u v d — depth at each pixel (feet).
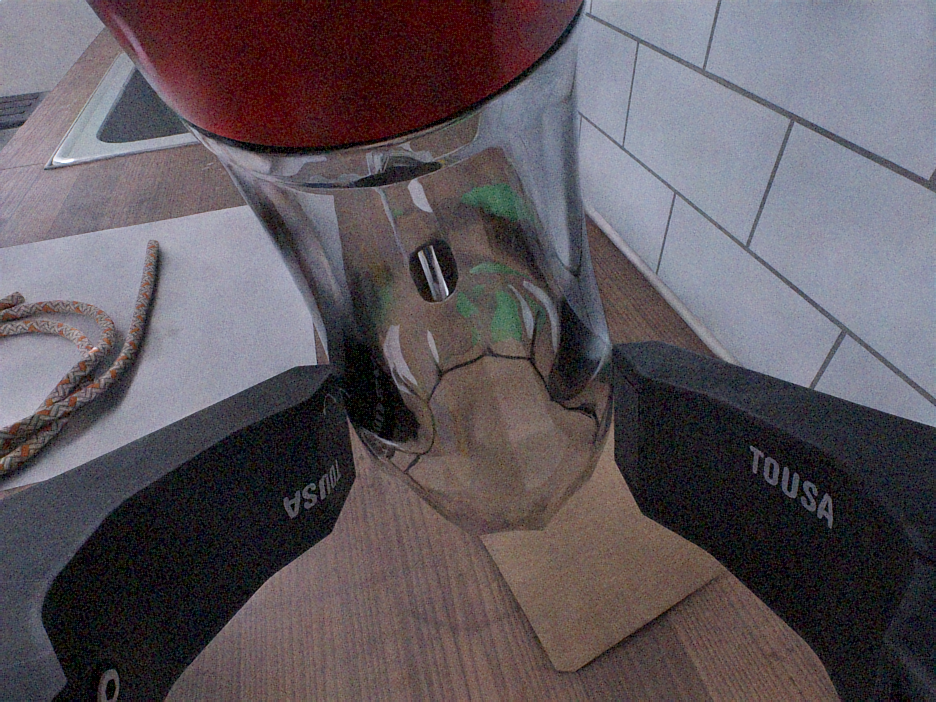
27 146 2.221
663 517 0.290
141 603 0.201
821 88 0.793
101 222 1.727
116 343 1.289
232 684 0.753
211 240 1.608
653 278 1.347
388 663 0.762
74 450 1.062
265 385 0.315
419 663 0.760
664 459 0.280
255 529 0.265
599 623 0.770
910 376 0.766
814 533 0.201
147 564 0.205
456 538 0.892
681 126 1.122
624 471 0.338
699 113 1.059
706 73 1.015
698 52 1.022
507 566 0.832
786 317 0.966
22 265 1.557
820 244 0.859
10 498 0.204
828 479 0.191
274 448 0.271
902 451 0.186
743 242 1.026
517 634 0.781
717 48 0.973
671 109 1.140
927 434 0.196
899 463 0.179
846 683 0.183
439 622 0.799
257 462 0.264
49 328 1.305
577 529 0.862
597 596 0.791
